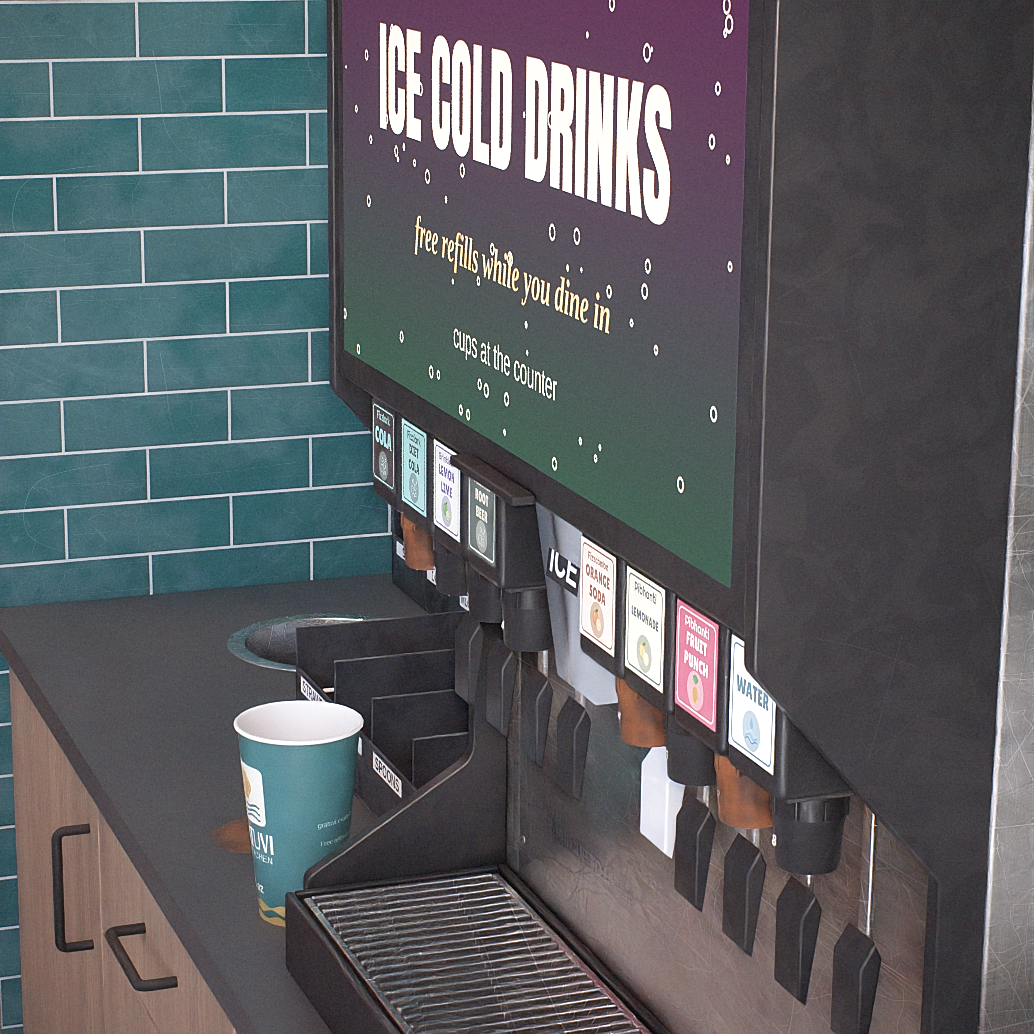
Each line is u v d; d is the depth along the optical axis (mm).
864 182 1321
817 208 1316
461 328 1758
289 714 2265
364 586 3227
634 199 1468
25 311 3070
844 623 1378
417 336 1846
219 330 3156
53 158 3039
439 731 2496
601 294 1524
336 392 2043
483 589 1903
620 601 1605
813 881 1557
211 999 2267
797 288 1322
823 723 1388
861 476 1361
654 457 1471
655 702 1562
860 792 1407
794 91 1296
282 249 3160
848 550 1369
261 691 2832
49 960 3035
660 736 1652
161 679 2868
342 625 2697
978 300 1360
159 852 2385
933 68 1320
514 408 1675
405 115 1832
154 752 2642
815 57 1296
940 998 1457
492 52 1661
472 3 1688
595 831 1998
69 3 3003
